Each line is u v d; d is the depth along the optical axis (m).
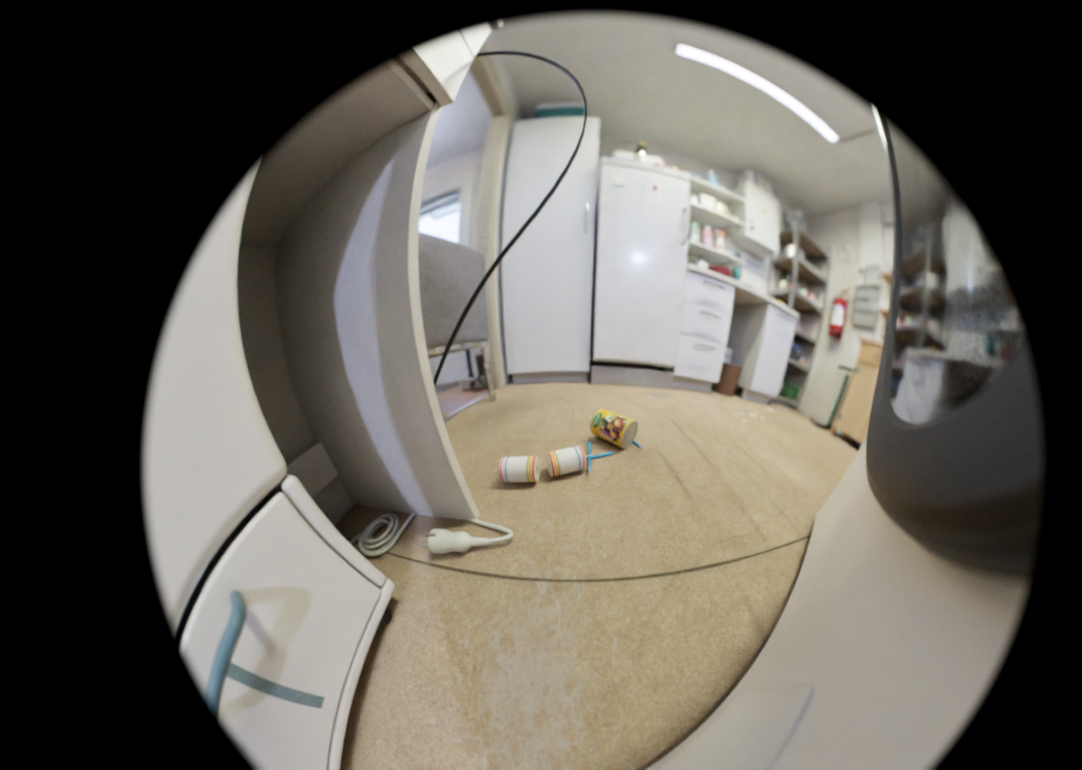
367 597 0.095
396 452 0.197
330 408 0.138
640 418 0.690
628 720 0.089
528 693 0.106
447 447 0.207
